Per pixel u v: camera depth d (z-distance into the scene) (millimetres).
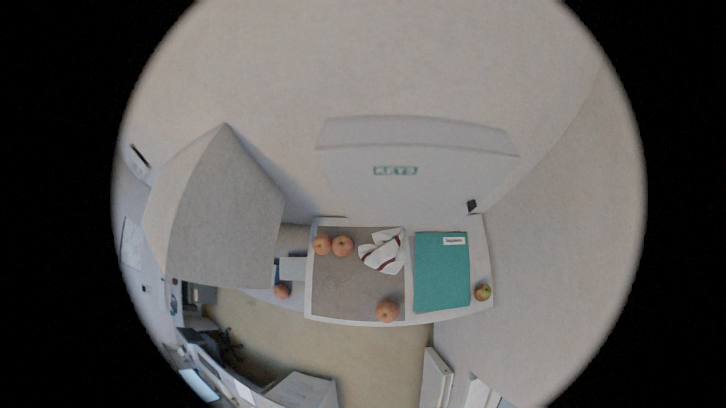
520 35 67
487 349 360
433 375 600
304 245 719
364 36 126
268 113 215
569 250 174
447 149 203
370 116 239
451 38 117
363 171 248
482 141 214
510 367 175
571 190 186
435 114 238
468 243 576
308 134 275
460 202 350
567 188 201
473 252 556
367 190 301
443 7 77
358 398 665
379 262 541
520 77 132
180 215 105
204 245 154
